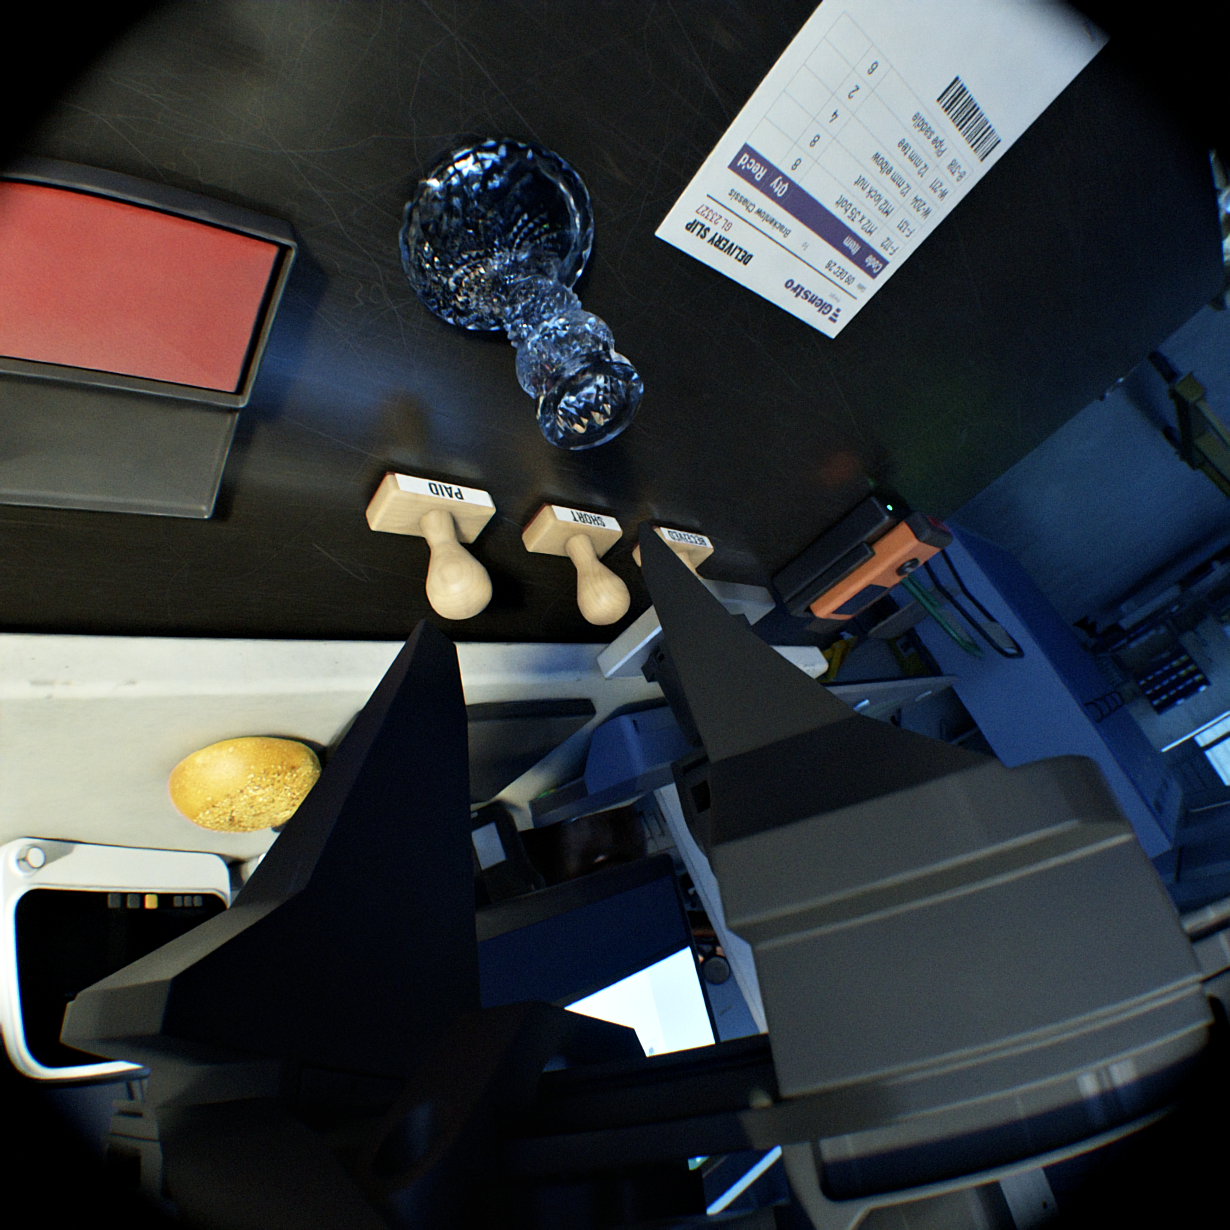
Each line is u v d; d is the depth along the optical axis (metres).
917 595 2.010
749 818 0.052
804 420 0.429
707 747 0.072
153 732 0.285
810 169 0.267
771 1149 3.627
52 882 0.317
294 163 0.193
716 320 0.325
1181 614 10.868
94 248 0.175
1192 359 2.897
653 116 0.226
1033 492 3.523
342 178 0.204
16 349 0.187
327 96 0.181
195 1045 0.067
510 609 0.482
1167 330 0.523
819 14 0.210
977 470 0.610
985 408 0.512
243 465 0.284
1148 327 0.505
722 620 0.086
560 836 1.983
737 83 0.226
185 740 0.302
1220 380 3.305
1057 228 0.358
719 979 2.049
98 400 0.226
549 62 0.198
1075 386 0.543
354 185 0.207
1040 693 2.848
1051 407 0.559
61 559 0.280
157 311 0.200
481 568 0.318
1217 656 10.410
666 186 0.253
